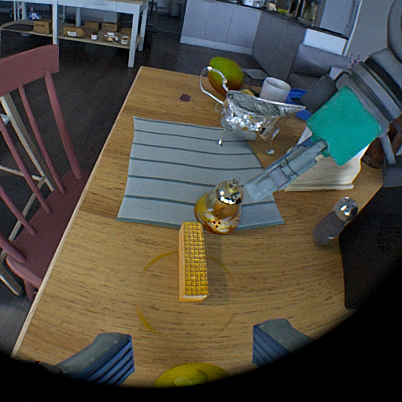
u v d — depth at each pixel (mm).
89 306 152
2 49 2646
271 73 2963
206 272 183
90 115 1670
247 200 305
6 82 426
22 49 2734
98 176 325
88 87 2067
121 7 2414
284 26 2636
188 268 188
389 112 119
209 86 685
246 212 283
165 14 6970
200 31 3804
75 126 1522
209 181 339
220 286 182
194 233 230
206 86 682
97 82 2183
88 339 116
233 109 407
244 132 395
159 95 593
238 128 400
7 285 481
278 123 376
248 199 306
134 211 275
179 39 4199
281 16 2727
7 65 419
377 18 1551
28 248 392
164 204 292
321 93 174
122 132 434
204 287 167
